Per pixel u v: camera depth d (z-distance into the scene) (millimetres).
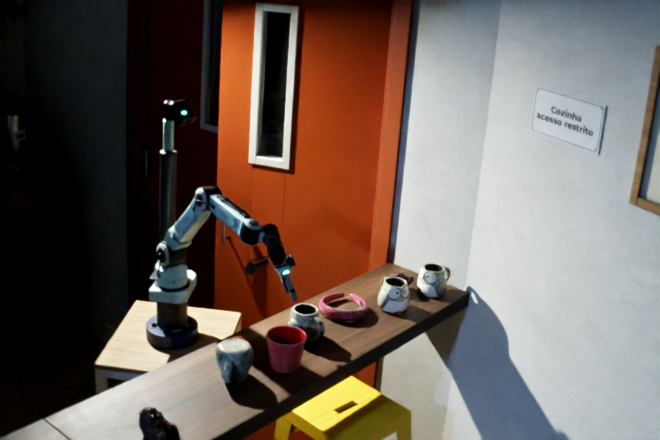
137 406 2062
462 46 2646
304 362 2333
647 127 2153
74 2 3927
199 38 3472
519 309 2659
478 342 2835
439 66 2718
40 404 3815
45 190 3964
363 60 2917
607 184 2312
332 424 2544
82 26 3924
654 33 2108
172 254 2554
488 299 2767
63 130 4220
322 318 2587
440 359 2986
